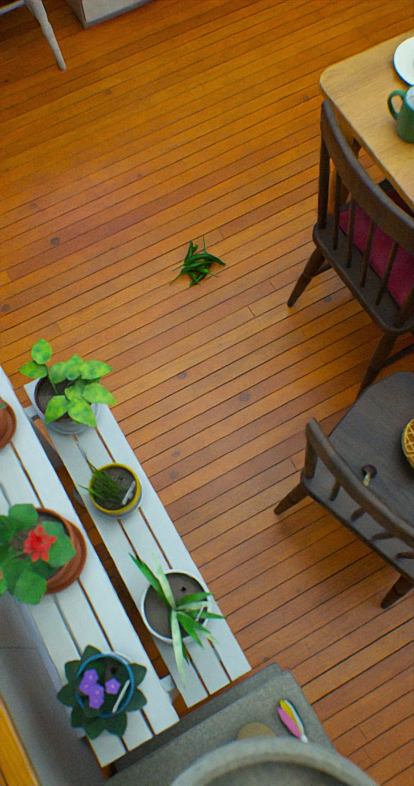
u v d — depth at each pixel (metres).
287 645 1.907
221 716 1.370
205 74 2.578
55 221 2.370
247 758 0.839
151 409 2.140
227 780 0.871
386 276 1.578
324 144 1.521
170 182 2.420
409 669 1.884
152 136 2.486
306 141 2.473
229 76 2.574
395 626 1.922
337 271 1.803
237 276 2.295
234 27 2.654
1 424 1.374
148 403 2.147
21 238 2.348
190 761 1.344
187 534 2.010
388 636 1.913
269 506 2.035
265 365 2.187
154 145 2.472
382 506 1.144
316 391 2.156
